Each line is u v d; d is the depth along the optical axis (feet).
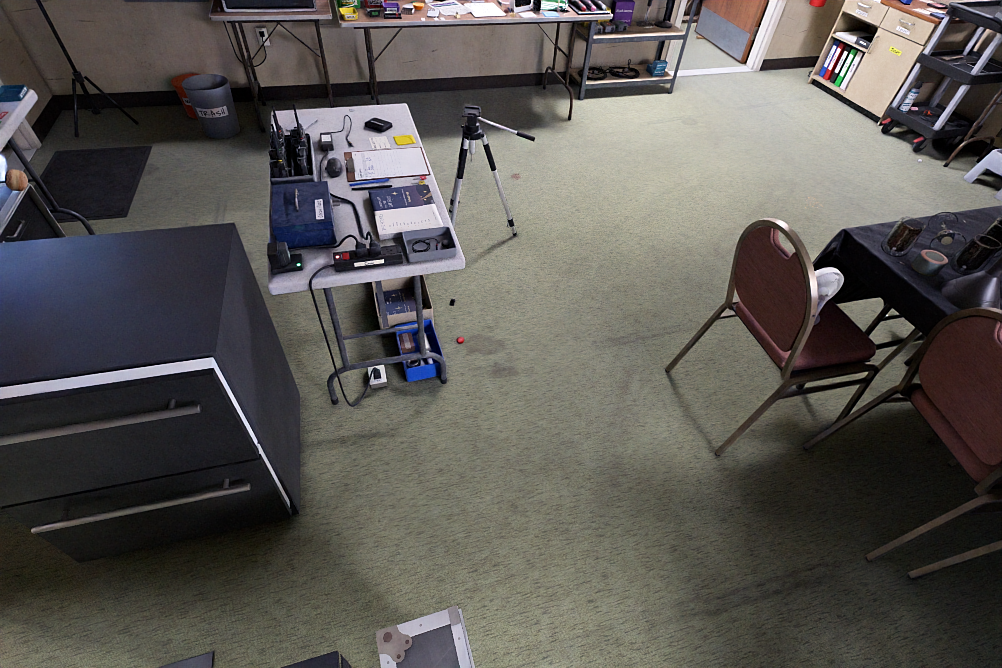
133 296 4.349
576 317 8.566
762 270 5.773
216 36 12.223
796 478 6.737
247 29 12.288
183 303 4.325
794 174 12.270
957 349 5.057
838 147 13.348
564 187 11.346
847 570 5.966
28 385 3.710
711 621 5.514
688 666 5.220
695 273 9.530
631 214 10.757
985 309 4.680
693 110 14.480
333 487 6.304
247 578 5.557
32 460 4.019
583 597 5.602
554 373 7.718
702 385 7.715
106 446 4.113
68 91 12.217
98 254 4.685
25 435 3.651
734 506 6.420
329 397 7.205
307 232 5.436
